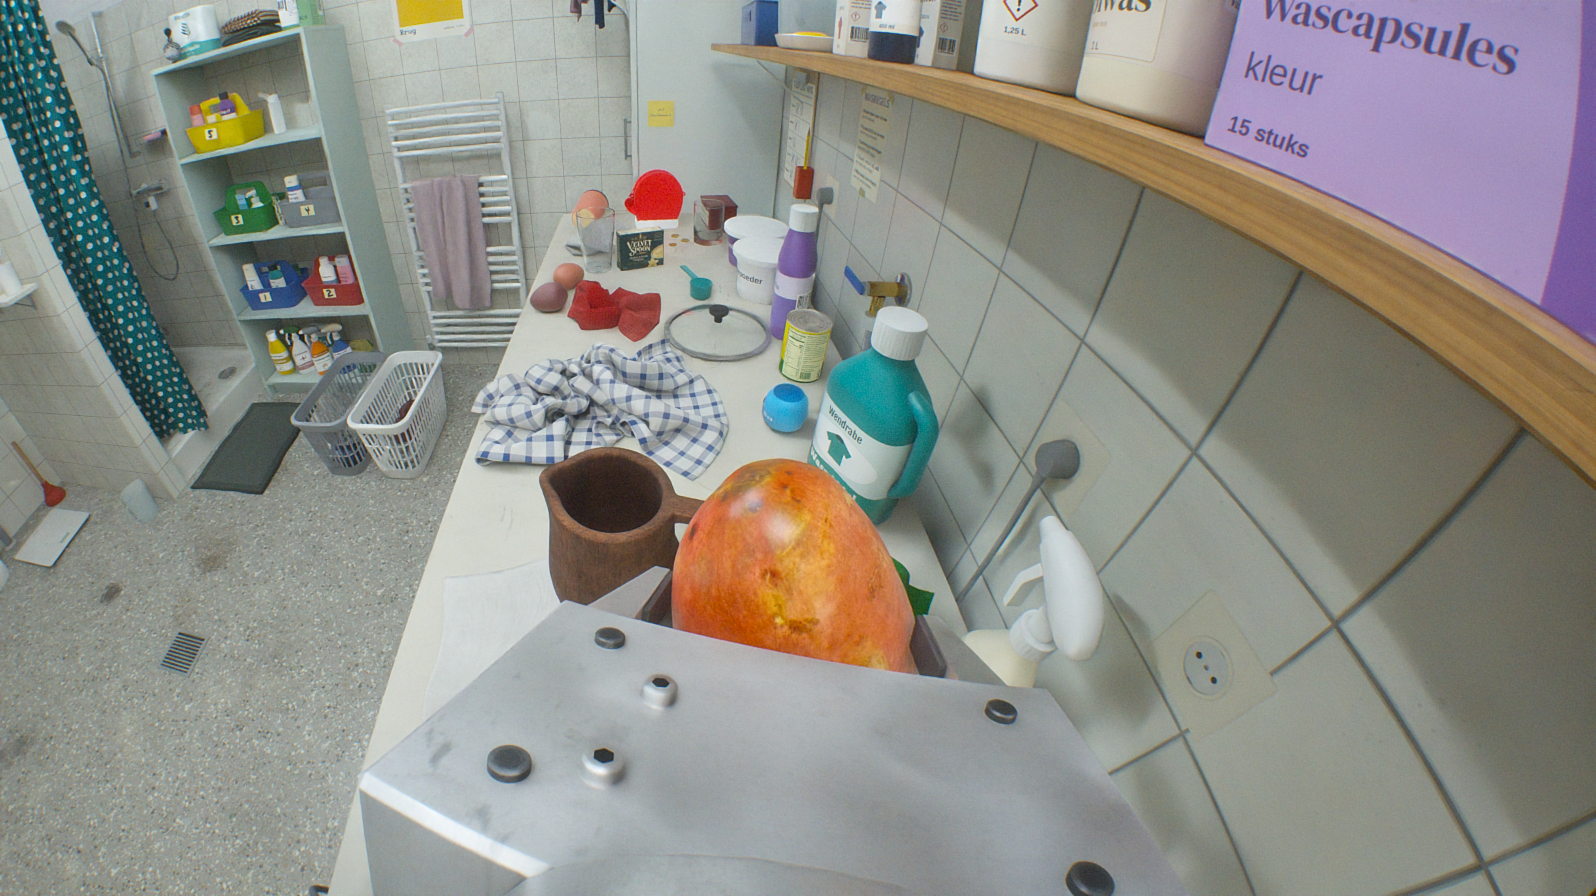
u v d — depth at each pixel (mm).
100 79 1629
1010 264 487
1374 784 88
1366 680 113
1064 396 408
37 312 1224
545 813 52
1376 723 100
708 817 54
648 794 57
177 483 1775
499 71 1743
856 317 945
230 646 1279
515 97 1801
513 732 66
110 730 986
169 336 2475
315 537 1650
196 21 1412
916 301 709
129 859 731
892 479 538
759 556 131
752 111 1382
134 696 1088
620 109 1822
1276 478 194
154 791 888
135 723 1023
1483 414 74
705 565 139
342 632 1362
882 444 512
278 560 1559
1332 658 136
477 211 1959
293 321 2401
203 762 984
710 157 1468
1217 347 244
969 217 560
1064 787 52
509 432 729
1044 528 290
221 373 2324
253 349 2180
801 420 719
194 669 1198
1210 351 250
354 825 335
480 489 669
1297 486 179
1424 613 91
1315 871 98
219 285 2281
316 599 1447
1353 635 127
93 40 1521
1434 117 50
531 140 1897
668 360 847
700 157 1469
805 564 128
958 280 594
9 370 1387
